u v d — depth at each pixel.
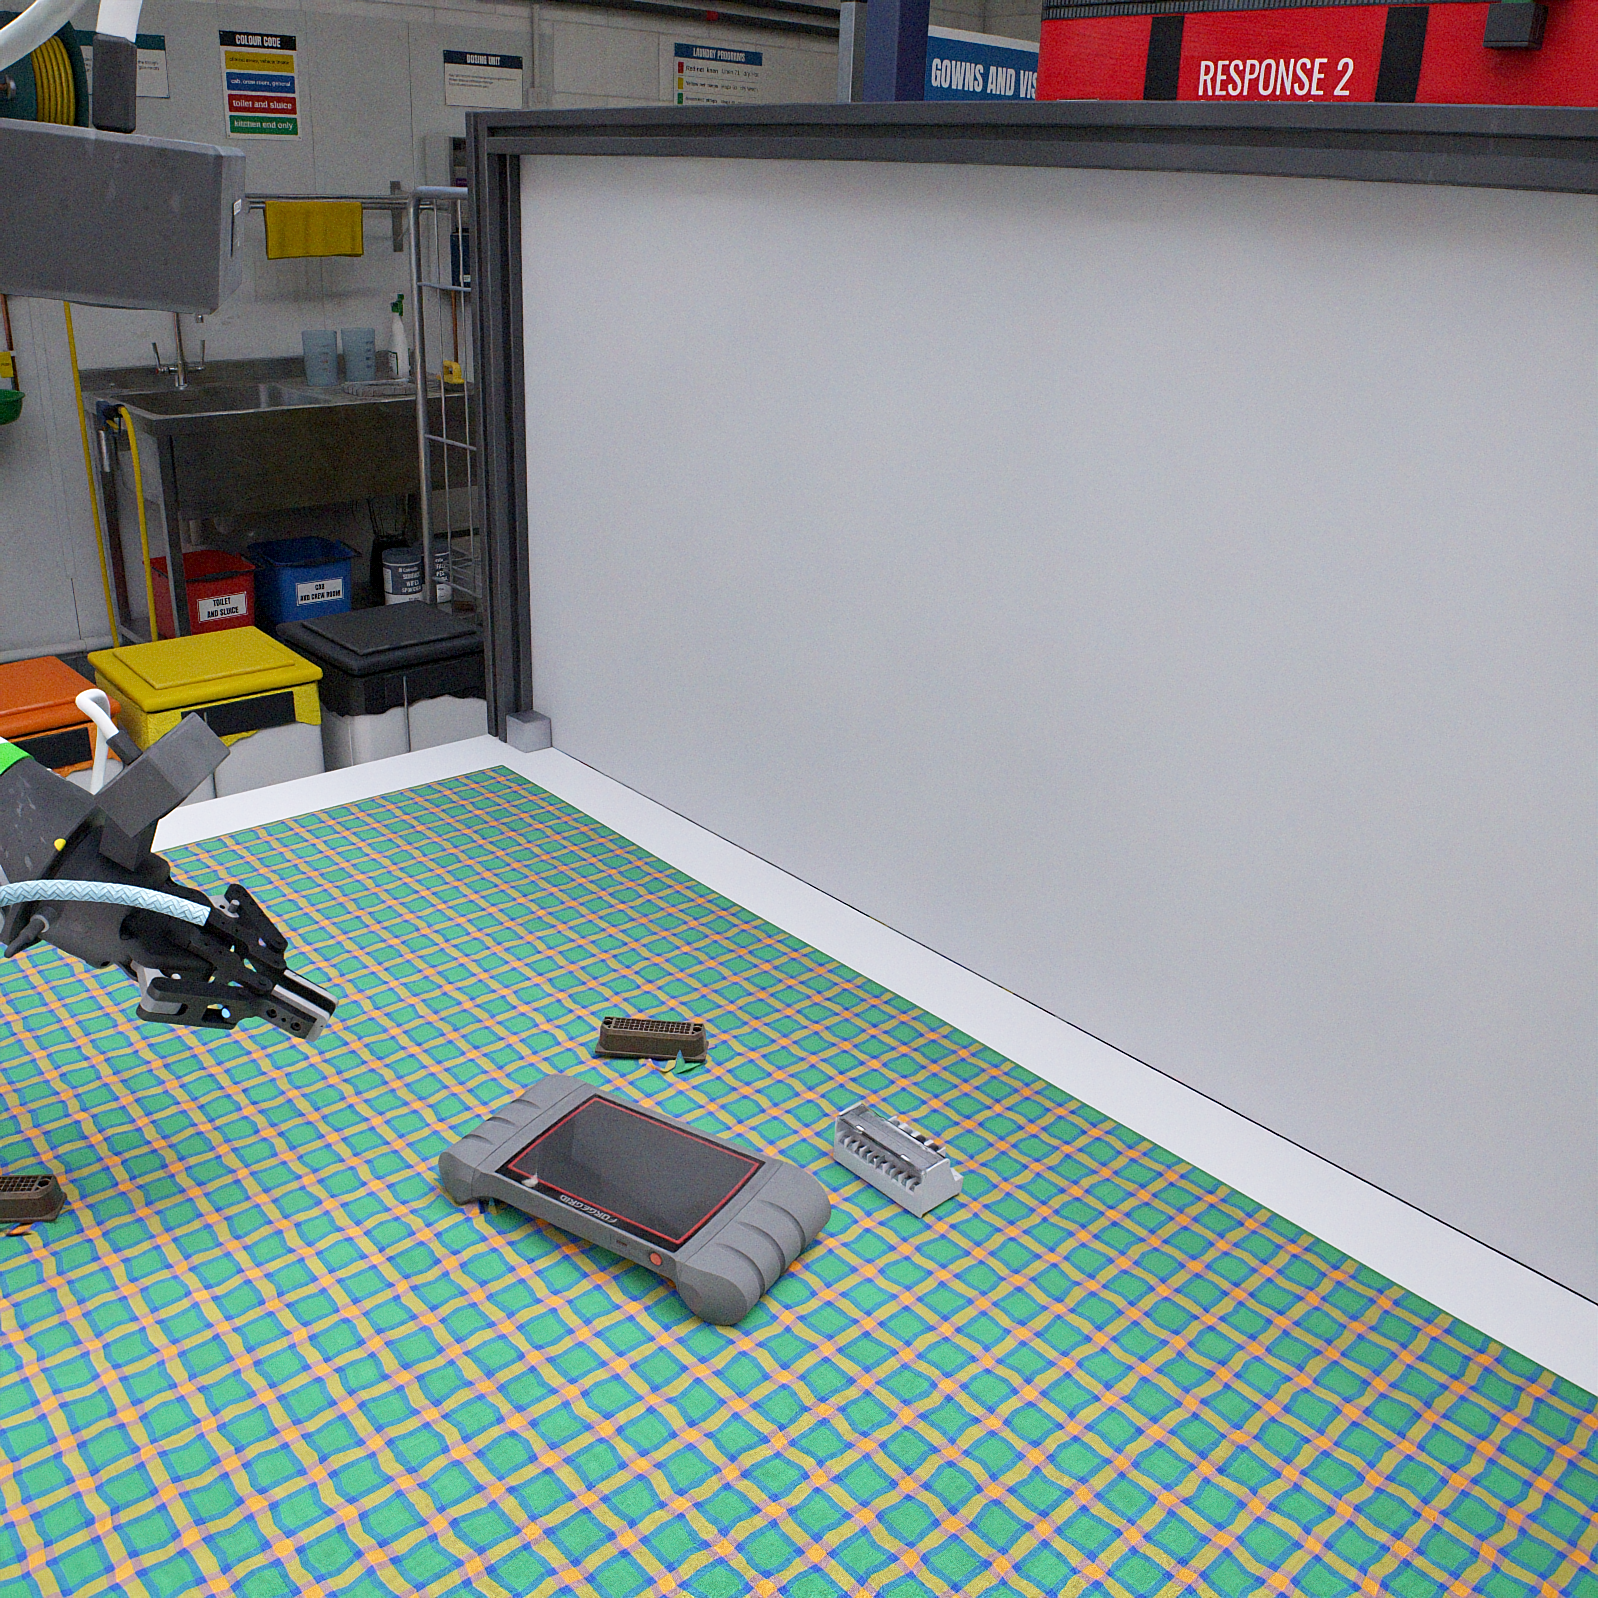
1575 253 0.744
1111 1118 1.037
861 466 1.184
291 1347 0.799
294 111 4.302
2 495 4.111
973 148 0.974
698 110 1.170
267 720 2.534
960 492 1.111
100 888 0.354
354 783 1.543
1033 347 1.026
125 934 0.817
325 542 4.574
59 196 0.266
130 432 3.684
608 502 1.467
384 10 4.386
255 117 4.232
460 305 4.887
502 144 1.390
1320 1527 0.714
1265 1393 0.798
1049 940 1.152
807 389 1.210
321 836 1.415
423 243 4.724
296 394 4.303
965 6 5.950
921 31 1.221
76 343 4.112
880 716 1.239
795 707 1.321
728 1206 0.875
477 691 2.795
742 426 1.284
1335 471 0.878
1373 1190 0.971
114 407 3.714
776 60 5.416
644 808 1.514
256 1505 0.700
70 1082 1.019
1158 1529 0.711
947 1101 1.049
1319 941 0.965
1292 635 0.927
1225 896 1.014
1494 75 0.910
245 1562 0.670
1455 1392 0.801
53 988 1.134
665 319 1.329
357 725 2.657
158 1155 0.949
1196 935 1.042
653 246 1.317
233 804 1.479
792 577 1.281
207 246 0.277
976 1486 0.733
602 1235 0.857
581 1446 0.746
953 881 1.219
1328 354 0.863
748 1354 0.812
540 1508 0.709
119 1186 0.918
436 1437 0.747
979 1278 0.878
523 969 1.197
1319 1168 0.992
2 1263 0.846
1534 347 0.772
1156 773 1.035
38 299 4.004
